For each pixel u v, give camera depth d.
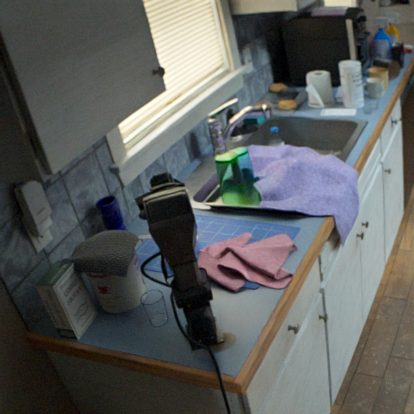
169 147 1.863
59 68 0.939
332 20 2.143
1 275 1.329
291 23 2.237
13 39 0.819
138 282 1.408
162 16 1.686
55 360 1.557
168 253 0.986
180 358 1.263
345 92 2.130
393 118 2.345
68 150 1.023
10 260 1.345
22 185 1.291
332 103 2.230
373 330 2.492
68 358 1.512
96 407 1.653
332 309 1.827
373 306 2.607
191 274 1.085
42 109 0.932
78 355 1.391
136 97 1.169
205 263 1.460
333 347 1.931
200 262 1.480
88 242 1.388
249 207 1.635
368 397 2.227
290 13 2.571
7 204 1.292
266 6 1.964
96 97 1.053
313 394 1.803
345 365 2.162
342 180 1.680
